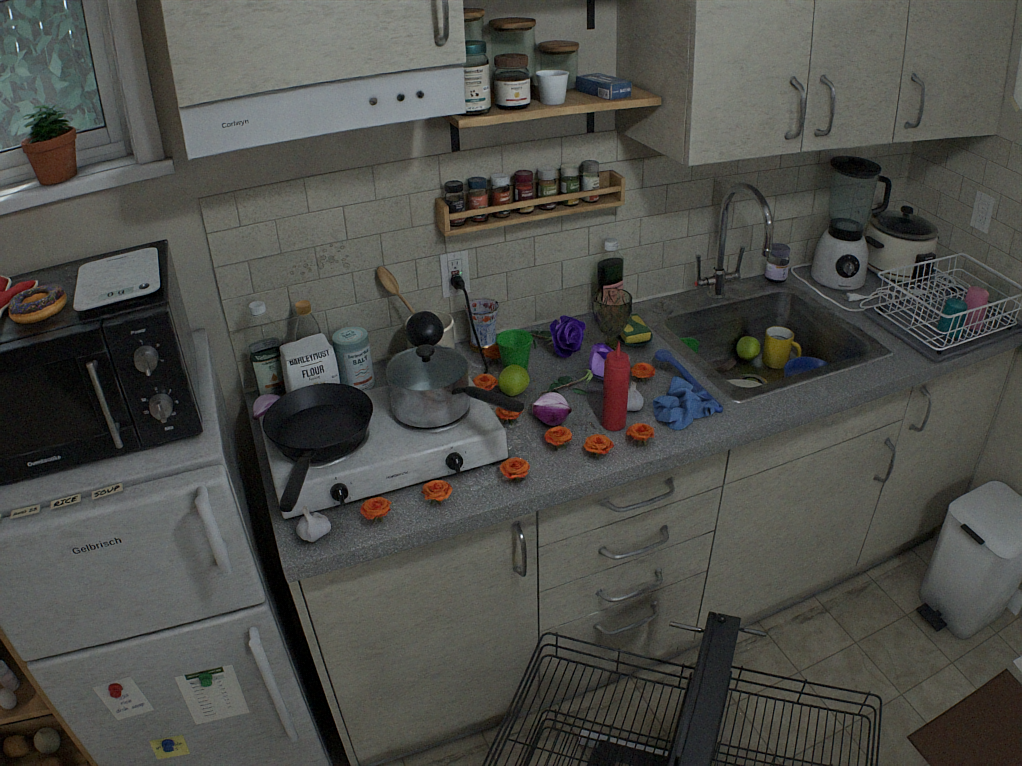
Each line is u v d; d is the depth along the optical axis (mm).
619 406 1630
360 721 1730
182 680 1439
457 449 1533
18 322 1161
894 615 2290
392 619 1588
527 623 1765
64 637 1278
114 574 1255
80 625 1279
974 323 1858
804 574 2165
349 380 1789
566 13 1664
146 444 1289
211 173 1554
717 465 1736
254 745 1621
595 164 1826
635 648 2002
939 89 1775
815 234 2290
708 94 1539
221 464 1305
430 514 1469
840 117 1699
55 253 1498
